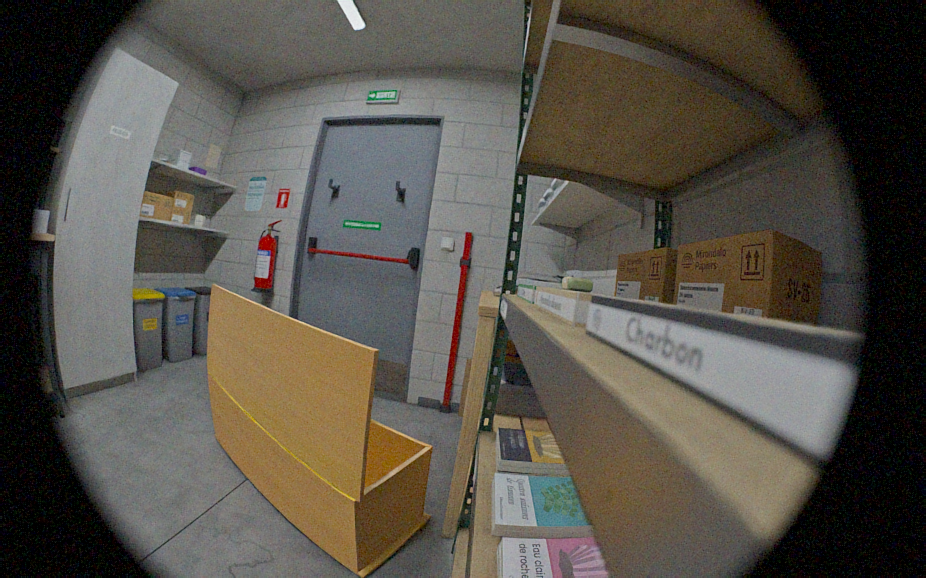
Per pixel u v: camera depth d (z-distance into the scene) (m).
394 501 0.718
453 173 1.953
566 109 0.453
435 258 1.970
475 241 1.941
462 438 0.809
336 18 1.362
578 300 0.248
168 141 1.507
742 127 0.297
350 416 0.589
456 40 1.598
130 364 1.101
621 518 0.056
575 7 0.221
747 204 0.373
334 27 1.453
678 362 0.093
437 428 1.697
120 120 0.785
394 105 1.995
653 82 0.305
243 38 1.380
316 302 2.150
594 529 0.067
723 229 0.453
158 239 1.641
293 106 2.099
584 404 0.109
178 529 0.459
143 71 0.791
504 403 0.986
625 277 0.600
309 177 2.074
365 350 0.584
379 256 1.991
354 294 2.113
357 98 2.028
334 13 1.311
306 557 0.601
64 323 0.618
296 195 2.088
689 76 0.240
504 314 0.573
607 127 0.475
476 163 1.934
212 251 2.205
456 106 1.942
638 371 0.112
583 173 0.726
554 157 0.673
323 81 2.065
